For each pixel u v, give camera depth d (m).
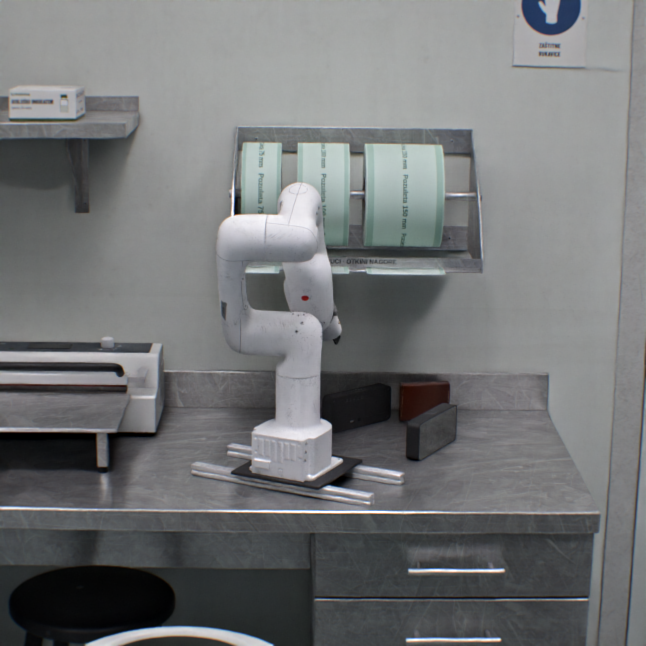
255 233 2.628
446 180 3.195
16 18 3.103
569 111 3.167
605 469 3.345
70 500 2.708
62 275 3.227
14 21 3.104
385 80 3.146
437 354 3.280
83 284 3.232
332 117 3.162
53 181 3.181
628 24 3.128
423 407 3.199
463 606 2.766
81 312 3.245
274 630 3.418
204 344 3.266
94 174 3.179
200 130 3.163
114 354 3.116
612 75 3.151
